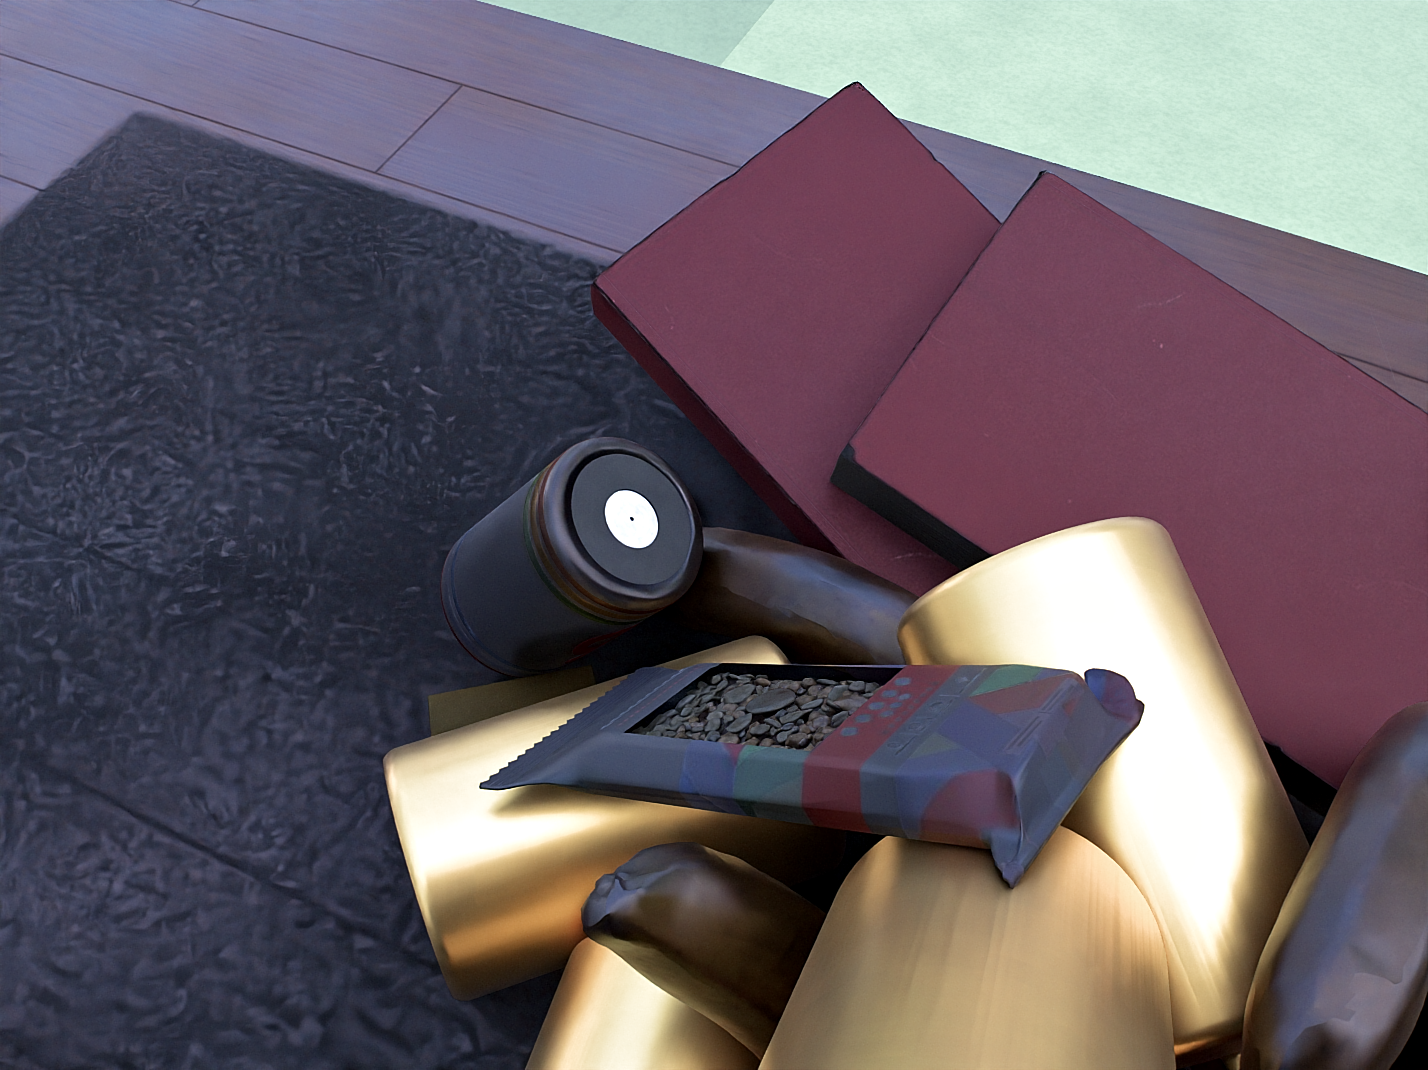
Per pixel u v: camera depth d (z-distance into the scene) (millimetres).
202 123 604
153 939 380
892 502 383
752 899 272
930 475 374
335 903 387
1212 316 389
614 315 416
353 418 497
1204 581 369
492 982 340
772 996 273
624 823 335
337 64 630
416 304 533
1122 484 375
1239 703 294
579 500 367
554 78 623
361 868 393
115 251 553
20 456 487
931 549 395
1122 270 392
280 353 517
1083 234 394
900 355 410
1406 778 263
